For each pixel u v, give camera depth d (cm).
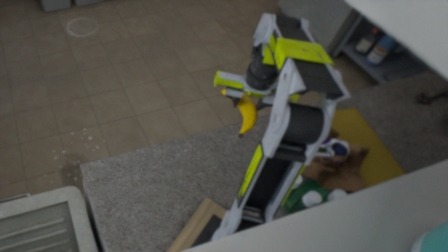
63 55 255.6
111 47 260.7
